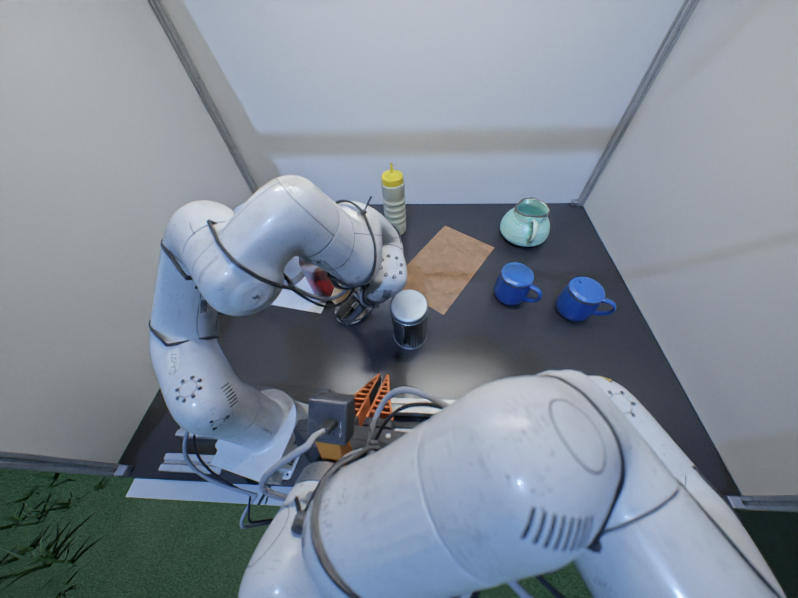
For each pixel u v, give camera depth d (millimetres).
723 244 544
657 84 701
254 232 264
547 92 757
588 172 933
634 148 774
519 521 108
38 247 456
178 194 719
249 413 409
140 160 621
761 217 484
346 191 1033
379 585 146
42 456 449
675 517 146
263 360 705
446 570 126
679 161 639
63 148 487
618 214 834
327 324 760
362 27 668
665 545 140
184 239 295
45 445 467
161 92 669
